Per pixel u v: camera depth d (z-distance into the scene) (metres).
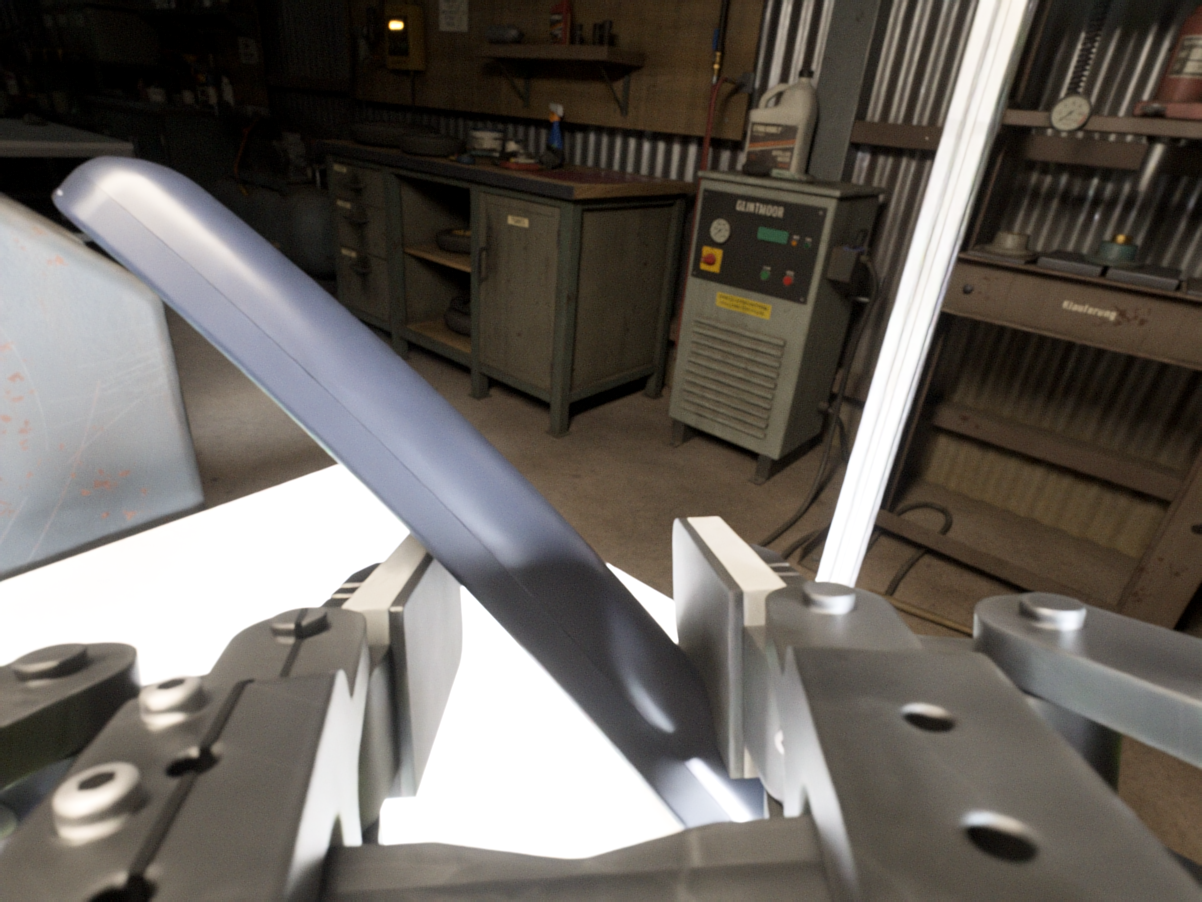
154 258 0.082
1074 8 1.792
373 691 0.065
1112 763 0.056
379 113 3.886
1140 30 1.720
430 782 0.428
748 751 0.073
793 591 0.069
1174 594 1.531
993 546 2.050
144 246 0.082
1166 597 1.543
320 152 3.485
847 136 2.150
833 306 2.134
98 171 0.083
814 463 2.461
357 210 2.928
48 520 0.648
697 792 0.080
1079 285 1.475
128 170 0.084
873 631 0.059
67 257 0.589
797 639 0.058
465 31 3.080
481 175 2.307
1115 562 2.024
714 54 2.267
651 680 0.082
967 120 0.321
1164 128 1.330
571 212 2.129
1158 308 1.398
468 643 0.540
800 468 2.415
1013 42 0.298
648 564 1.826
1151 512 1.991
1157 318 1.404
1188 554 1.492
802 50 2.272
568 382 2.416
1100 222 1.887
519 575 0.081
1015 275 1.549
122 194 0.083
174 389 0.695
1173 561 1.514
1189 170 1.654
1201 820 1.250
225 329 0.082
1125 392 1.962
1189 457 1.899
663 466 2.344
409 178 2.804
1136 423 1.961
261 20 4.406
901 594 1.797
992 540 2.080
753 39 2.238
